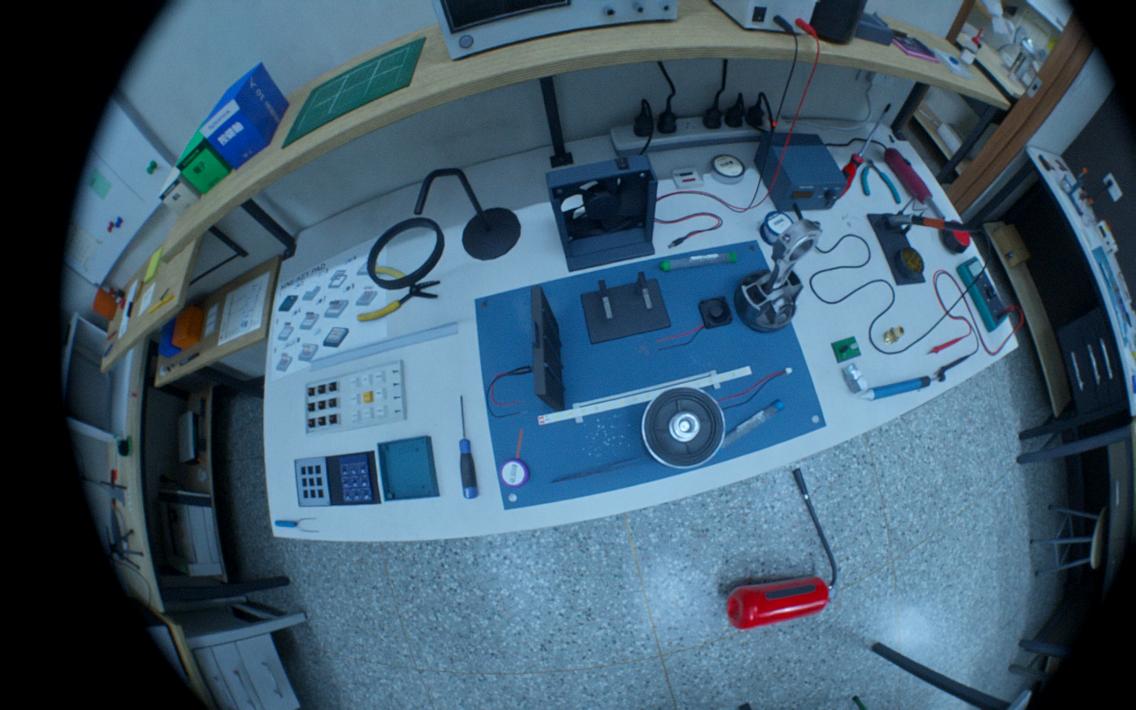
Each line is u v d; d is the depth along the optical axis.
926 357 0.483
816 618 0.916
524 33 0.292
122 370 0.477
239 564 0.917
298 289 0.558
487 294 0.537
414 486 0.432
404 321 0.526
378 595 0.961
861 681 0.775
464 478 0.427
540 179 0.613
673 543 1.051
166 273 0.355
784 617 0.799
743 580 0.994
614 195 0.479
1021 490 0.959
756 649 0.894
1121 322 0.450
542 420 0.462
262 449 1.140
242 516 1.014
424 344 0.512
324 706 0.690
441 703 0.802
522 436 0.463
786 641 0.894
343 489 0.426
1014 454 1.030
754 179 0.606
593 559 1.039
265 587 0.779
